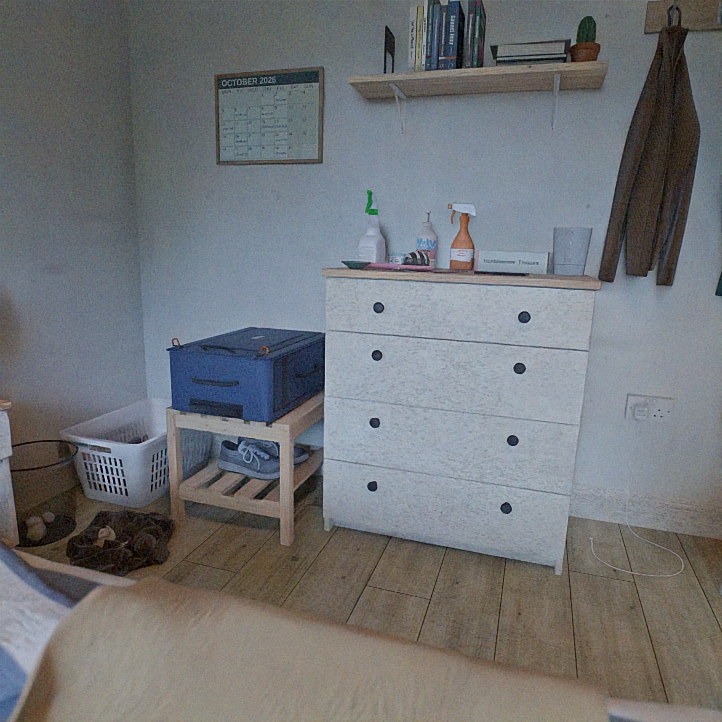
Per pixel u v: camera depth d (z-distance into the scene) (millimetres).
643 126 1607
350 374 1718
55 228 1977
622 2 1679
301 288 2206
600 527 1957
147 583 708
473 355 1587
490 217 1929
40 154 1886
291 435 1712
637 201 1667
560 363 1517
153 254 2389
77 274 2095
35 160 1870
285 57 2038
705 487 1888
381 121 1978
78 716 487
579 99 1770
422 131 1941
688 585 1621
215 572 1625
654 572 1685
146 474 1972
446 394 1635
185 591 679
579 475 2014
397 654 585
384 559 1721
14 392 1880
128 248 2344
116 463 2064
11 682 499
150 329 2474
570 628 1424
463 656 600
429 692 532
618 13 1688
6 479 1449
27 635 546
